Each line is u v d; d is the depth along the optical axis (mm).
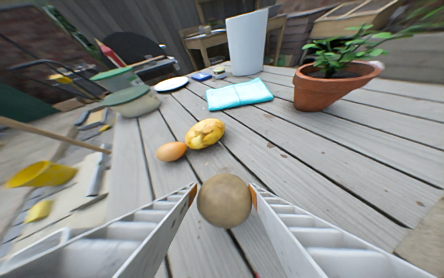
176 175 194
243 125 267
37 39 2204
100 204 735
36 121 2458
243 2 1488
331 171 156
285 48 1936
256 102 300
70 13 974
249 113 282
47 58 2415
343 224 118
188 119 311
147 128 316
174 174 196
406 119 192
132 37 669
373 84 276
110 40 637
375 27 1333
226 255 117
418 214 114
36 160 1408
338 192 138
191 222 143
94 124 1634
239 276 106
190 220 144
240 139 226
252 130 246
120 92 389
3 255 625
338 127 205
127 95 351
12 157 1559
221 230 132
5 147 1820
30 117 2441
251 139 221
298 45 1766
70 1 937
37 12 2018
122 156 252
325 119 224
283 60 2083
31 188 942
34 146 1675
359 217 120
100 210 707
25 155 1545
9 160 1521
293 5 1934
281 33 1535
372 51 132
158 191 179
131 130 323
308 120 230
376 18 1212
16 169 1347
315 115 237
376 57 1295
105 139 1319
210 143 200
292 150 189
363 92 262
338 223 119
